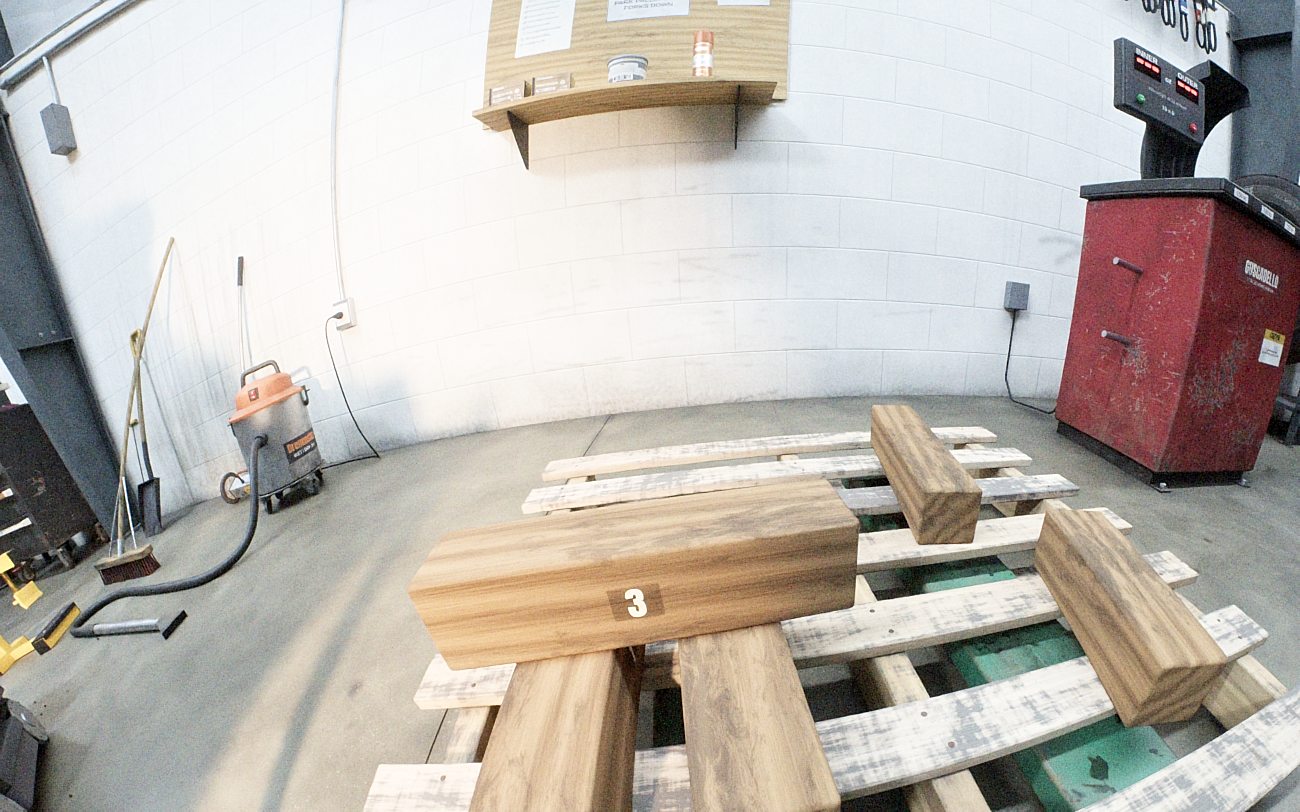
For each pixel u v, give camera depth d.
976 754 0.384
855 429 1.560
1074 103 1.406
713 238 1.495
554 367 1.582
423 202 1.087
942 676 0.636
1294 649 0.649
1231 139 1.503
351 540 0.883
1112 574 0.470
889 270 1.704
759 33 1.090
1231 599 0.786
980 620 0.541
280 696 0.454
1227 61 1.242
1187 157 1.470
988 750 0.387
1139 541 0.977
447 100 0.901
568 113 1.073
